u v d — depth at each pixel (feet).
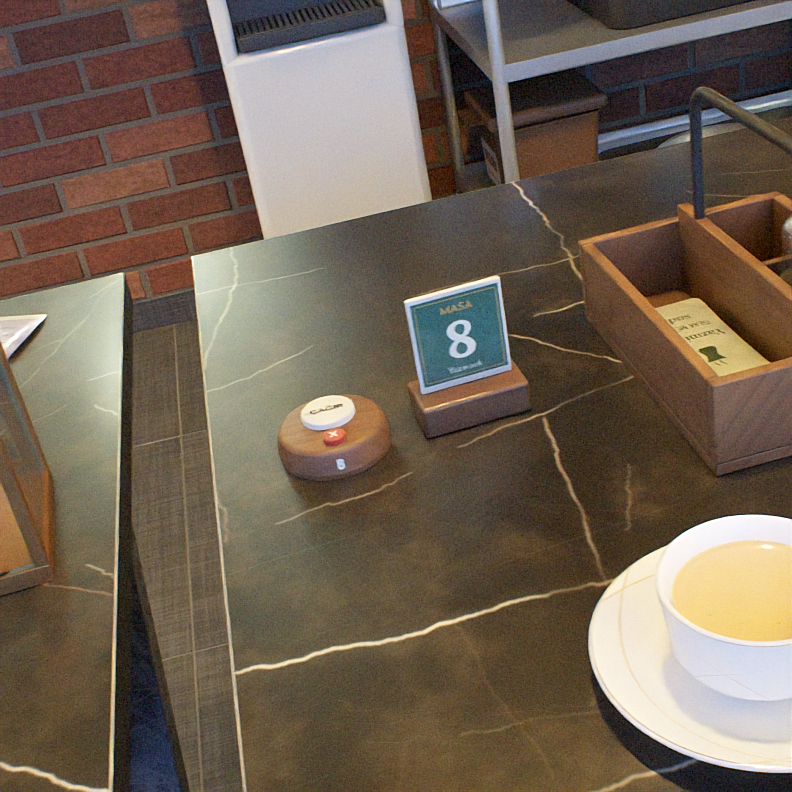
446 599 2.070
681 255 2.747
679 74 8.548
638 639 1.875
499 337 2.488
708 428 2.207
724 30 6.555
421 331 2.436
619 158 3.600
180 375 8.092
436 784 1.737
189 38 7.839
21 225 8.238
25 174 8.067
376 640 2.013
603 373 2.599
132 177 8.206
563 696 1.838
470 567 2.131
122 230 8.368
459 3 7.905
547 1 7.615
